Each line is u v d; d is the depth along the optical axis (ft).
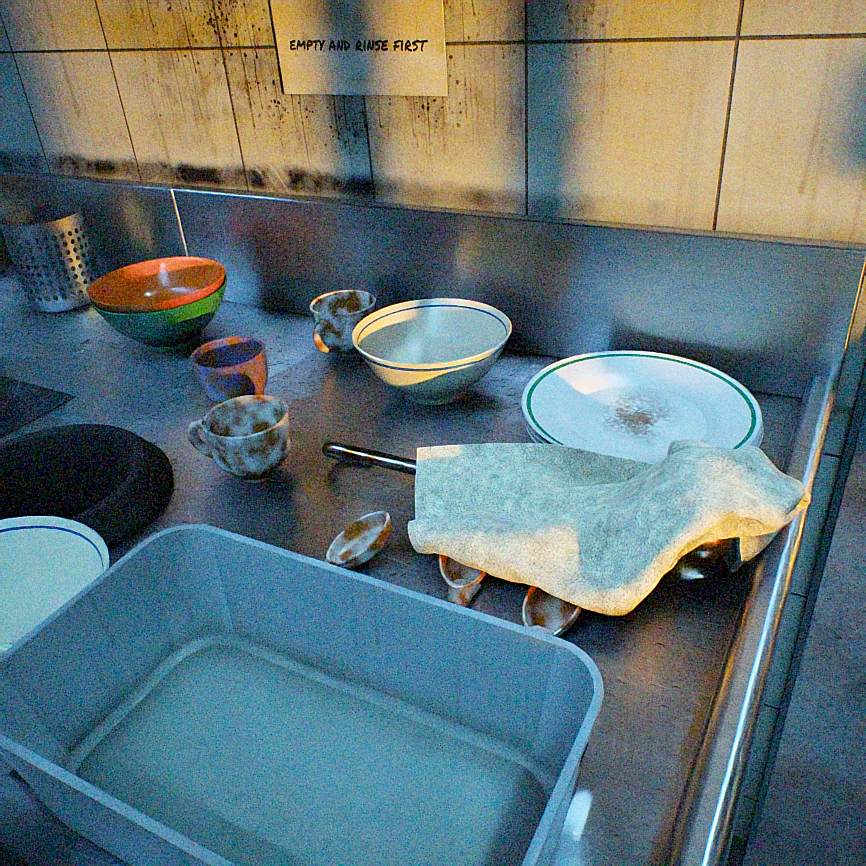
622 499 1.945
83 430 2.582
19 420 2.857
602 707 1.624
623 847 1.372
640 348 2.805
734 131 2.380
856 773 4.539
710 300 2.597
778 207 2.425
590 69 2.494
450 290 3.079
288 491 2.364
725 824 1.285
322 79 2.962
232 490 2.389
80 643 1.542
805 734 4.779
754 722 1.453
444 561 1.998
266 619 1.715
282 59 3.004
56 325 3.630
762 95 2.298
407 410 2.734
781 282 2.459
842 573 5.933
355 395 2.853
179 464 2.535
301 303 3.500
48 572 1.934
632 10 2.354
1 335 3.571
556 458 2.230
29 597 1.924
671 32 2.332
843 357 2.482
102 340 3.443
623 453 2.255
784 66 2.236
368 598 1.530
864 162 2.256
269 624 1.717
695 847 1.248
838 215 2.355
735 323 2.594
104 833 1.322
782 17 2.182
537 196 2.789
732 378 2.541
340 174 3.150
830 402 2.391
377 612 1.534
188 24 3.151
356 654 1.616
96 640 1.575
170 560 1.710
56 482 2.644
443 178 2.935
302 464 2.486
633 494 1.908
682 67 2.364
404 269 3.137
